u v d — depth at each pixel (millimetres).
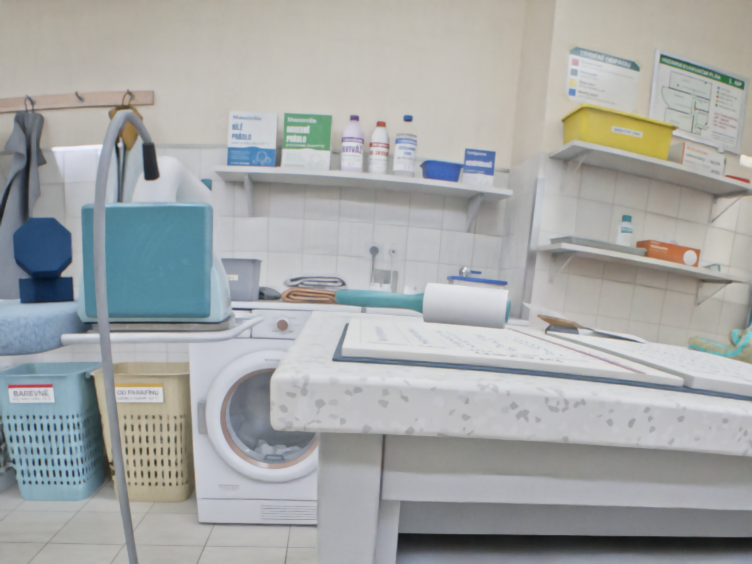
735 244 2093
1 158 1896
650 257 1910
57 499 2219
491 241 2354
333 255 2296
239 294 1847
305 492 2116
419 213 2267
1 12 1638
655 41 1719
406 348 310
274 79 1954
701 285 2149
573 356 364
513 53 2015
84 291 382
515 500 335
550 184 1923
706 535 504
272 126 1918
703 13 1678
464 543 484
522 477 329
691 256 1913
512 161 2189
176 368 2362
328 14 1866
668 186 1966
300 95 1996
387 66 1988
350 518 317
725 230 2063
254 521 2138
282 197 2165
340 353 315
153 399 2088
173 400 2109
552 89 1773
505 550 477
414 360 303
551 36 1699
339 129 2077
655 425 283
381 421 263
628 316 2175
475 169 2107
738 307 2212
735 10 1677
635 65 1753
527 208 2030
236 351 1865
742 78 1789
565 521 475
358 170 2038
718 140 1897
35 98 1810
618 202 1976
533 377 303
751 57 1763
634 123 1657
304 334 439
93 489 2324
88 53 1785
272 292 2108
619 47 1722
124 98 1836
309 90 1992
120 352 2329
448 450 316
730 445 294
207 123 1991
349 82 1999
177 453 2217
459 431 271
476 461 321
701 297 2175
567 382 298
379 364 298
